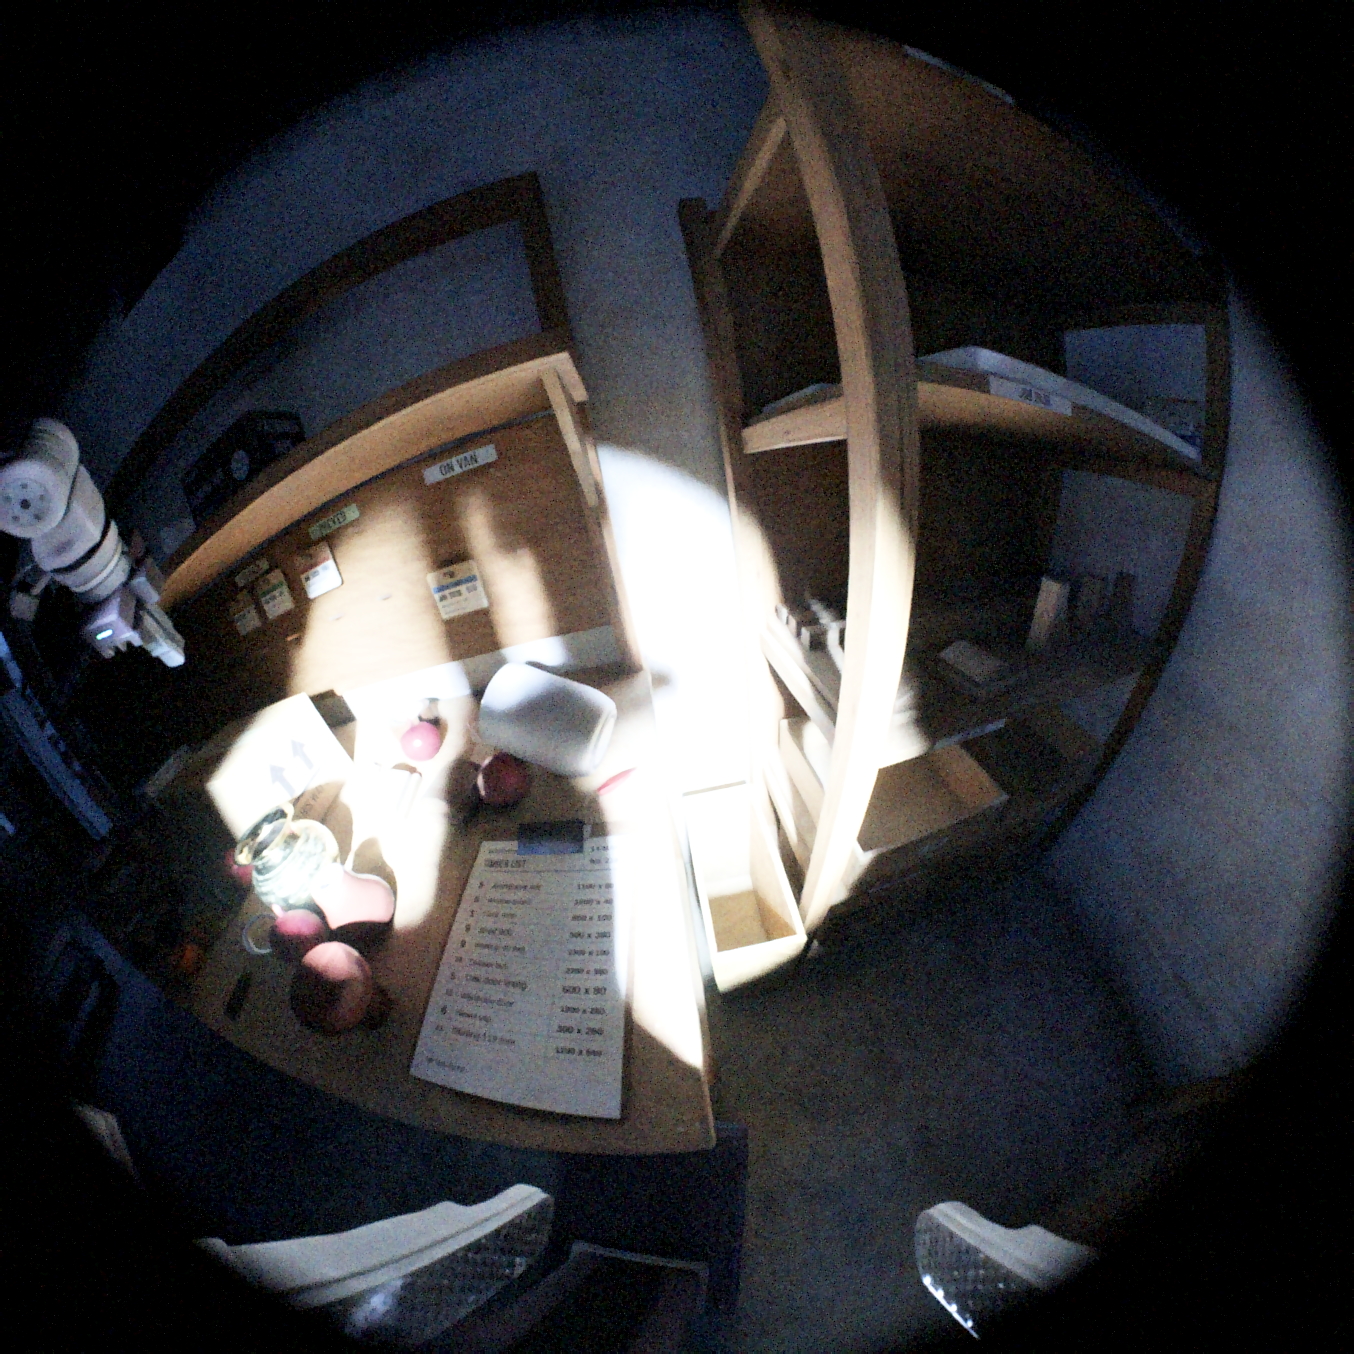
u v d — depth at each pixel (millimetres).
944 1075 518
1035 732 773
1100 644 447
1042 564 706
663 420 582
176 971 212
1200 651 311
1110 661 407
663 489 654
